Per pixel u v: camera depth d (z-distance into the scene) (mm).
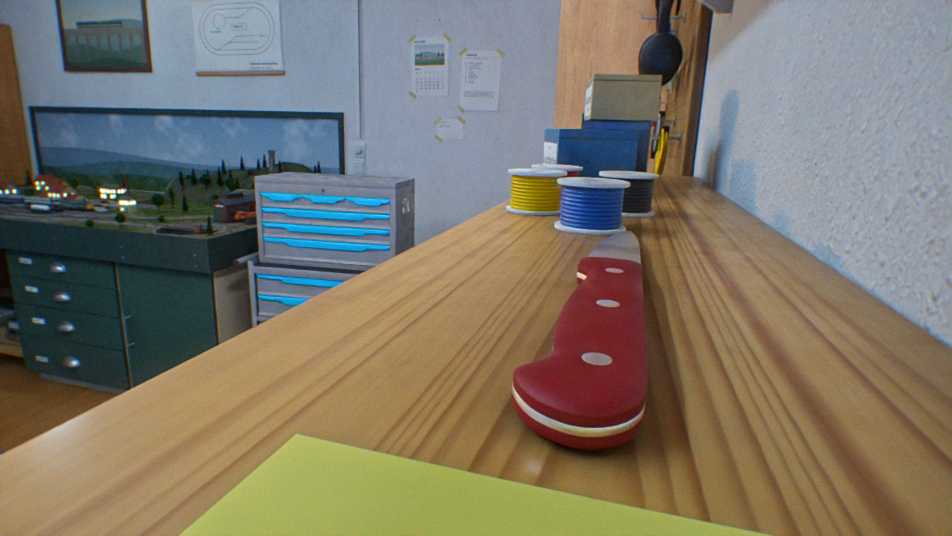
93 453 95
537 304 187
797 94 353
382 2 2863
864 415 117
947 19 184
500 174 2885
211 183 3241
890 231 210
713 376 134
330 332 155
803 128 333
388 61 2923
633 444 104
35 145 3737
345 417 110
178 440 100
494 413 114
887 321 180
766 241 316
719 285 218
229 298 2347
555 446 102
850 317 183
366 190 2122
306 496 85
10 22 3593
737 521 83
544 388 104
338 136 3079
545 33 2670
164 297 2322
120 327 2437
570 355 119
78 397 2577
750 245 302
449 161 2948
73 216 2549
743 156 508
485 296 194
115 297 2403
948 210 173
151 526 78
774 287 218
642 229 343
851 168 254
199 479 89
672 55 921
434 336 155
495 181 2901
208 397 116
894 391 129
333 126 3090
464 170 2936
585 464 97
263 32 3087
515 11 2687
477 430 107
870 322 179
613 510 85
